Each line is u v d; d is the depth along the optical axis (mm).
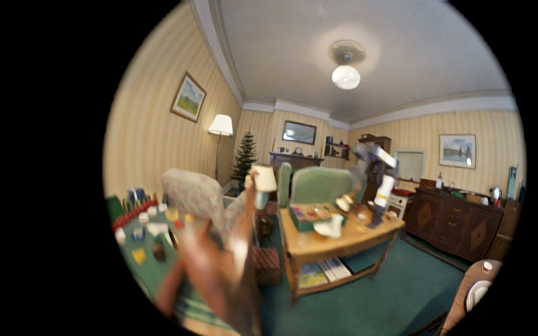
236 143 2955
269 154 2995
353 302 536
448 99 1010
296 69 1654
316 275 685
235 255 120
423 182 1380
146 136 259
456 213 716
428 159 1565
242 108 2843
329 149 3726
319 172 900
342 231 622
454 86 710
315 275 685
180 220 337
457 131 973
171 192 501
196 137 1088
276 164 3026
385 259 1064
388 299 481
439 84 913
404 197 1607
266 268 626
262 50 1132
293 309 461
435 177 1403
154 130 342
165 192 478
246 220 183
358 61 1240
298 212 709
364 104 2568
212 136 1565
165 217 272
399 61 959
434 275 514
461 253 420
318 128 3381
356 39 854
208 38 449
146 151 282
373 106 2544
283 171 937
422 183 1395
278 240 1360
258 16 508
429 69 787
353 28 693
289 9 483
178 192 524
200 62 598
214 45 631
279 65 1537
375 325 251
